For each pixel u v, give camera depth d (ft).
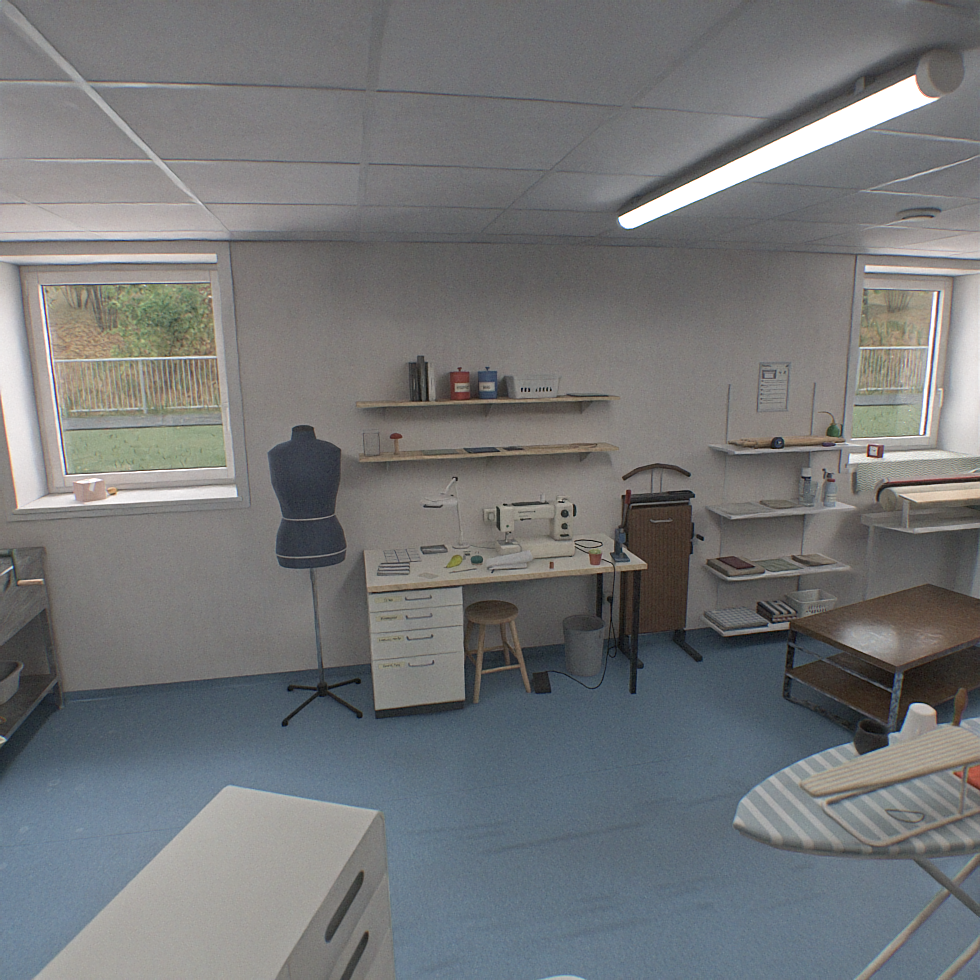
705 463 13.490
